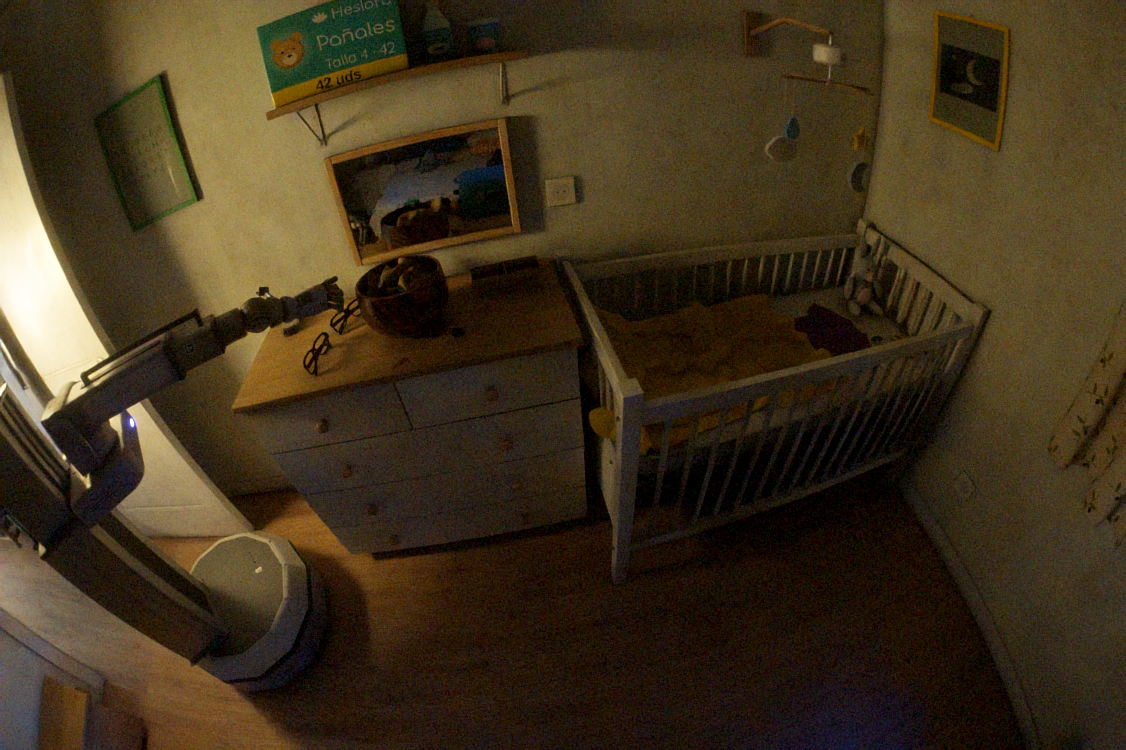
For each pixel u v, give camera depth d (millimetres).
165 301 1178
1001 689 678
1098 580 414
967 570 1029
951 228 1004
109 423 801
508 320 1115
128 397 727
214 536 1634
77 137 732
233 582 1208
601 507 1642
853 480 1536
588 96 1074
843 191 1353
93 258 993
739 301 1435
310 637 1192
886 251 1297
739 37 985
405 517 1376
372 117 1012
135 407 1119
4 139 449
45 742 421
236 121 914
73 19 475
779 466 1659
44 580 1297
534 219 1288
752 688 1045
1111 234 384
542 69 1010
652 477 1095
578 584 1416
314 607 1246
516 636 1294
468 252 1319
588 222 1321
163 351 750
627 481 1005
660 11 929
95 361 977
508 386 1097
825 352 1173
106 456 723
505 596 1407
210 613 1064
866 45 981
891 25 890
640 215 1330
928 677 864
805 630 1145
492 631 1313
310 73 779
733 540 1454
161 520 1527
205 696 1059
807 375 910
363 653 1259
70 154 751
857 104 1130
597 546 1519
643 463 1057
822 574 1278
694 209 1340
